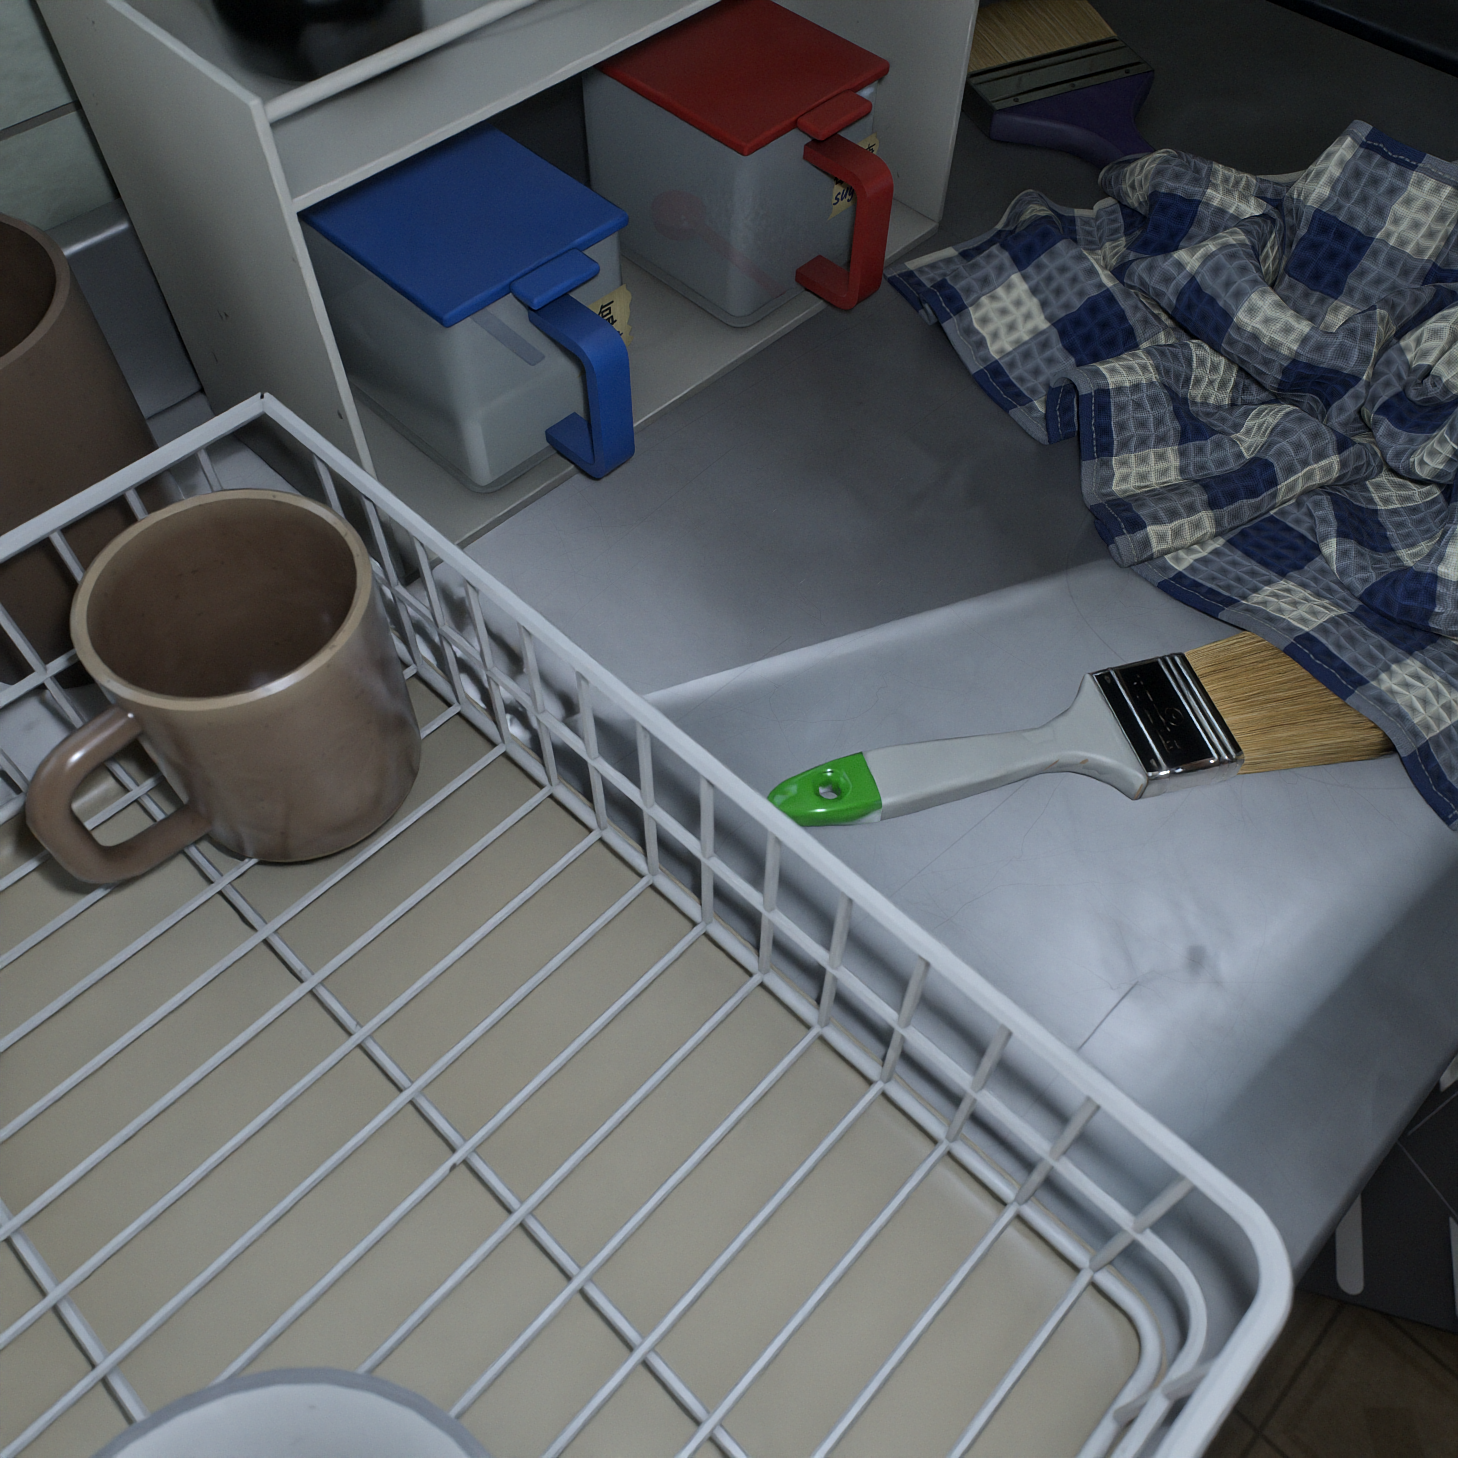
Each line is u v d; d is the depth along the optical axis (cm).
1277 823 45.1
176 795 44.7
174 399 56.1
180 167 40.7
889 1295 35.8
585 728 36.9
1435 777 45.5
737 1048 39.7
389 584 41.9
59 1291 33.8
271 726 34.6
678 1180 35.5
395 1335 33.2
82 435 41.1
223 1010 40.3
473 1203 37.1
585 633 49.5
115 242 50.1
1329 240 56.0
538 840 43.8
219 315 46.6
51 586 43.5
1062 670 48.8
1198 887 43.6
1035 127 67.5
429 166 49.7
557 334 47.0
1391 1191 114.4
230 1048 37.5
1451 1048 40.6
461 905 42.4
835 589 50.9
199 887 42.7
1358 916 43.1
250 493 37.6
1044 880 43.7
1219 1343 35.6
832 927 42.6
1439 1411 106.4
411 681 47.5
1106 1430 32.2
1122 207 63.9
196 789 37.2
